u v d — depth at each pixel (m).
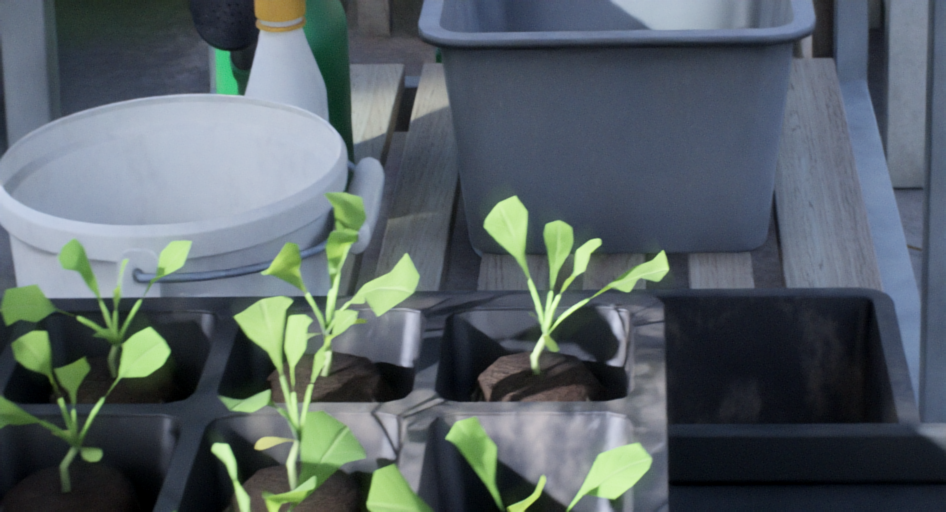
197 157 1.552
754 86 1.875
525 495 0.667
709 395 1.478
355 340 0.729
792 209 1.999
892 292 1.904
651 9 2.209
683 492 0.763
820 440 0.760
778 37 1.848
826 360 1.470
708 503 0.756
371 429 0.668
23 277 1.424
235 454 0.670
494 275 1.903
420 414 0.665
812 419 1.477
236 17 1.772
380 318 0.728
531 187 1.915
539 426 0.664
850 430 0.759
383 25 3.442
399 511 0.558
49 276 1.397
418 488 0.629
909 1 2.829
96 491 0.646
